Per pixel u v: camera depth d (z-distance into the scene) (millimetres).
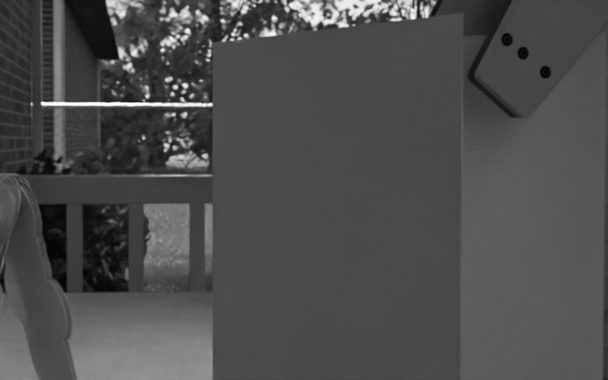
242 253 433
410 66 358
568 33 393
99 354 935
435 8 431
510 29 385
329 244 392
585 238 403
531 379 411
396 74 363
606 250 2494
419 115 355
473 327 417
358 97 378
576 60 394
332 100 389
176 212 16851
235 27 38530
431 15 431
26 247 717
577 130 403
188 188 2939
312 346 400
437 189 350
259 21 36953
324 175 393
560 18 391
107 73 39776
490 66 383
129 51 37176
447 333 347
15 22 7593
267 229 420
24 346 970
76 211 2913
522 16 386
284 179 411
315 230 398
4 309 1181
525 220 410
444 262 348
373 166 373
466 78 415
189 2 34713
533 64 389
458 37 342
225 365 443
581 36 395
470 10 430
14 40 7531
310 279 400
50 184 2905
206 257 10622
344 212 385
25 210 700
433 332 352
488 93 388
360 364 380
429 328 354
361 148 377
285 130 410
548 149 406
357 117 379
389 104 366
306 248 402
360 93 377
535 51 389
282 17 37594
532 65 388
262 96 421
